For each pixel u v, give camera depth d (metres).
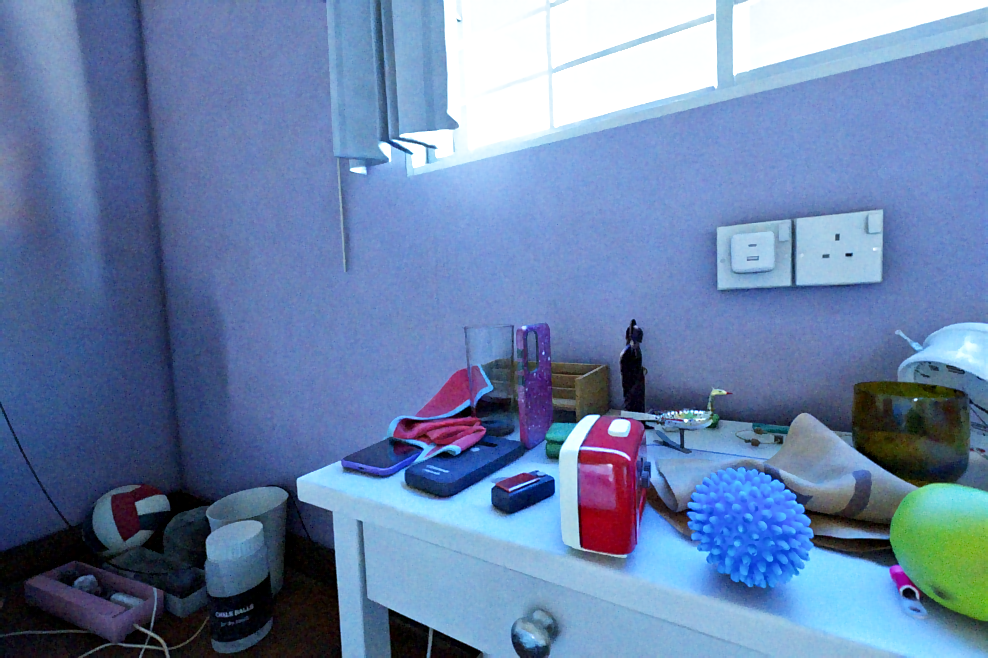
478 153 0.831
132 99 1.466
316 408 1.143
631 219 0.691
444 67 0.707
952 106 0.498
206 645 0.968
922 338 0.525
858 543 0.313
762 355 0.612
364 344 1.030
